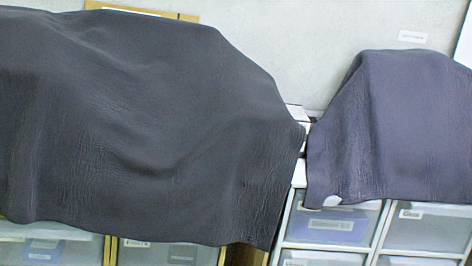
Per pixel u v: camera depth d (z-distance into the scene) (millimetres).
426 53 1299
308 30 1337
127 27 1165
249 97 1076
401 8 1342
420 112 1216
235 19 1299
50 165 1015
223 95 1088
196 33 1184
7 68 947
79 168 1023
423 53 1299
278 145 1087
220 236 1139
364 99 1231
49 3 1228
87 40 1105
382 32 1366
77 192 1039
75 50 1041
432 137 1193
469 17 1347
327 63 1386
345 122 1230
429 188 1183
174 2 1262
